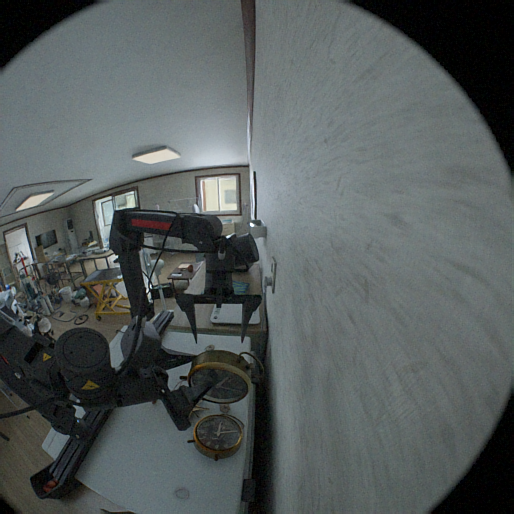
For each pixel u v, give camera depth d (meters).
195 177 4.160
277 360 0.485
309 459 0.137
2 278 2.400
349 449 0.079
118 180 3.618
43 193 1.944
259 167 1.074
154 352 0.175
